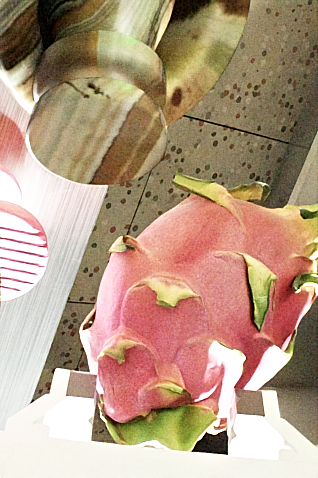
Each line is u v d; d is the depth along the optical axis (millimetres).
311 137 1700
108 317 287
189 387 274
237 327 281
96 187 375
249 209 313
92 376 281
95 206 380
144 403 266
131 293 283
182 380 272
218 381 277
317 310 1861
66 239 379
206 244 290
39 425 252
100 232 1577
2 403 401
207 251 288
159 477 226
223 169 1679
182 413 274
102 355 274
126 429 271
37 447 231
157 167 1583
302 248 324
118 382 271
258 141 1698
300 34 1632
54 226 372
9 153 343
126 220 1599
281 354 294
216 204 307
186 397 269
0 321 379
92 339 289
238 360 271
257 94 1640
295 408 1830
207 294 280
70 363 1684
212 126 1613
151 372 269
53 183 362
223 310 280
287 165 1745
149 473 227
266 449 269
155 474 227
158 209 1631
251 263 286
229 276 284
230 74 1580
